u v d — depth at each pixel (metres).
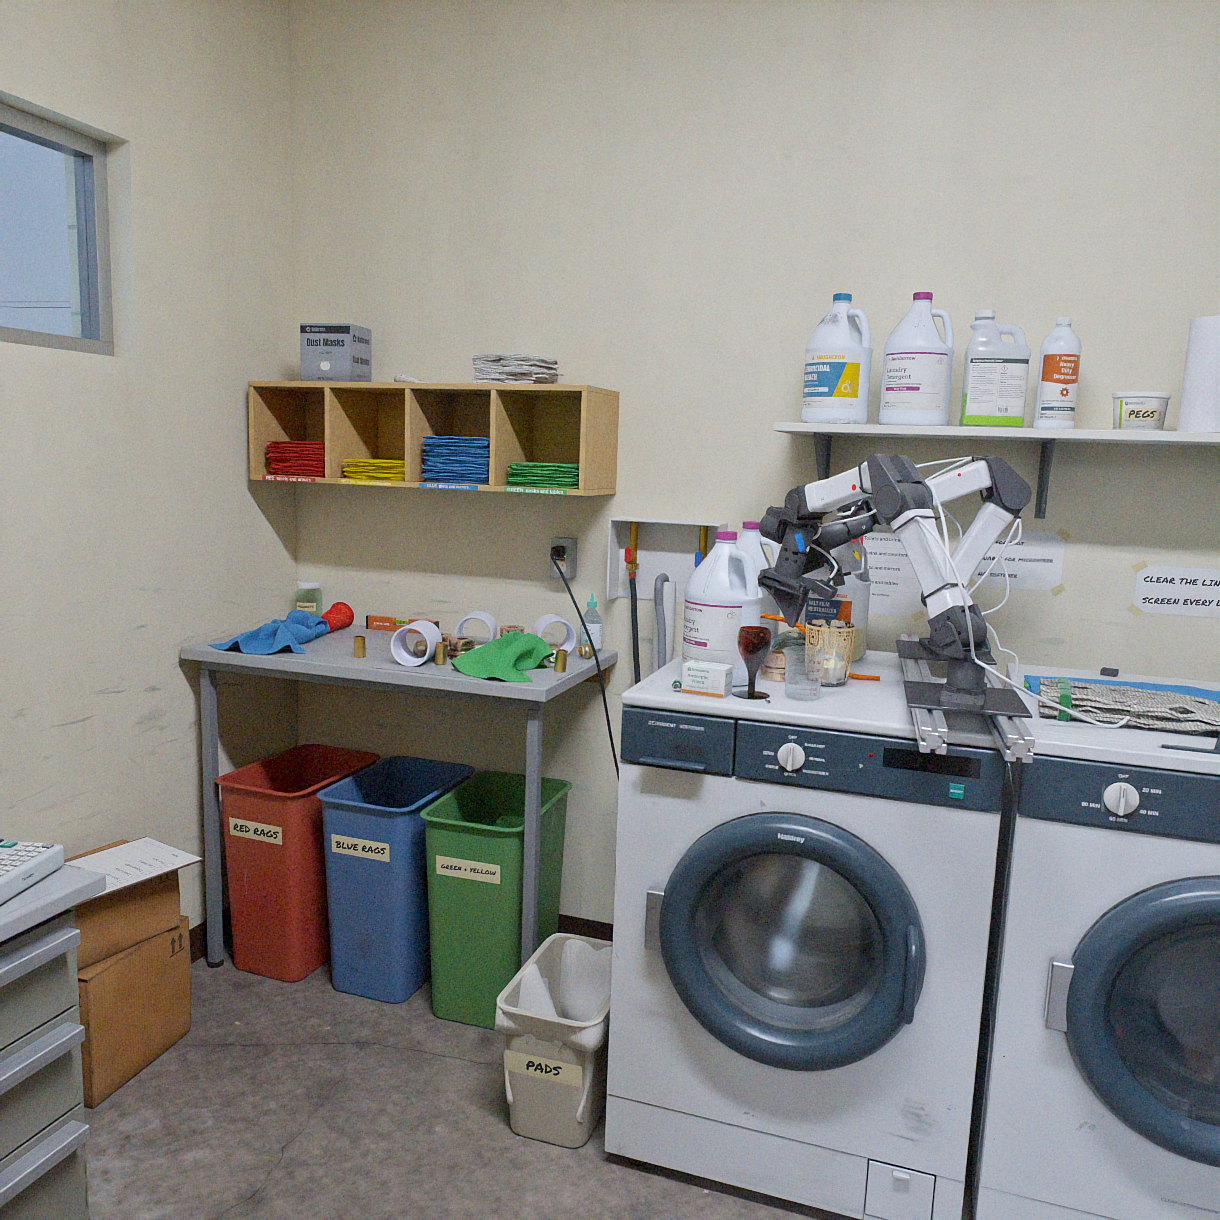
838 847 1.762
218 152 2.638
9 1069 1.460
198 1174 1.992
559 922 2.956
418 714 3.023
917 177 2.382
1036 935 1.718
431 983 2.736
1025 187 2.311
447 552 2.919
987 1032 1.906
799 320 2.513
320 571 3.069
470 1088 2.291
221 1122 2.146
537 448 2.779
